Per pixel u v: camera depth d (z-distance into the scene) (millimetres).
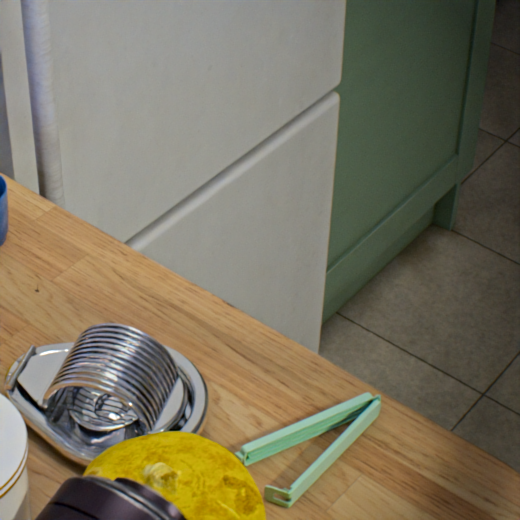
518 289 2231
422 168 2105
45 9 1017
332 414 825
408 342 2150
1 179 986
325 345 2159
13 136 1152
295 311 1752
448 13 1933
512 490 781
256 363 886
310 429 823
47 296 951
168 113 1318
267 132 1485
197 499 699
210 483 709
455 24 1969
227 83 1376
